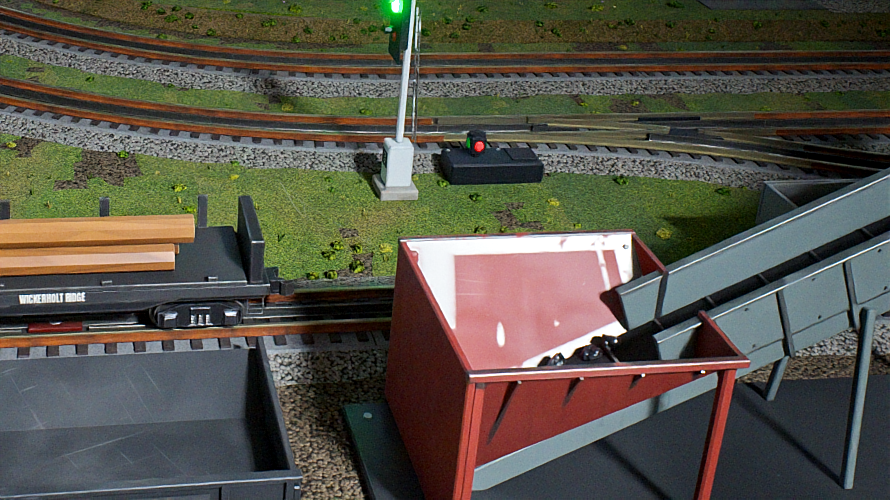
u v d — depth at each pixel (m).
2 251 0.641
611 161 0.945
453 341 0.526
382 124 0.979
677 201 0.896
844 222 0.602
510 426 0.538
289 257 0.787
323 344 0.680
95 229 0.649
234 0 1.256
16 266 0.638
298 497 0.539
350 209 0.856
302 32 1.197
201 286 0.651
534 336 0.608
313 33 1.197
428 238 0.611
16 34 1.144
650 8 1.307
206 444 0.599
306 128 0.960
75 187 0.867
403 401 0.604
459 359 0.514
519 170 0.906
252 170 0.908
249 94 1.053
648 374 0.521
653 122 1.000
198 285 0.650
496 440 0.545
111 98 0.990
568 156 0.948
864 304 0.573
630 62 1.149
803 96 1.120
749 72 1.151
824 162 0.939
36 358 0.653
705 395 0.657
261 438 0.606
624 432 0.623
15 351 0.658
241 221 0.690
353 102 1.048
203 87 1.061
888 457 0.614
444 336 0.535
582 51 1.210
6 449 0.588
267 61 1.103
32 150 0.921
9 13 1.193
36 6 1.255
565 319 0.609
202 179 0.889
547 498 0.572
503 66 1.109
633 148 0.960
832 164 0.937
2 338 0.657
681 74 1.131
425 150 0.939
